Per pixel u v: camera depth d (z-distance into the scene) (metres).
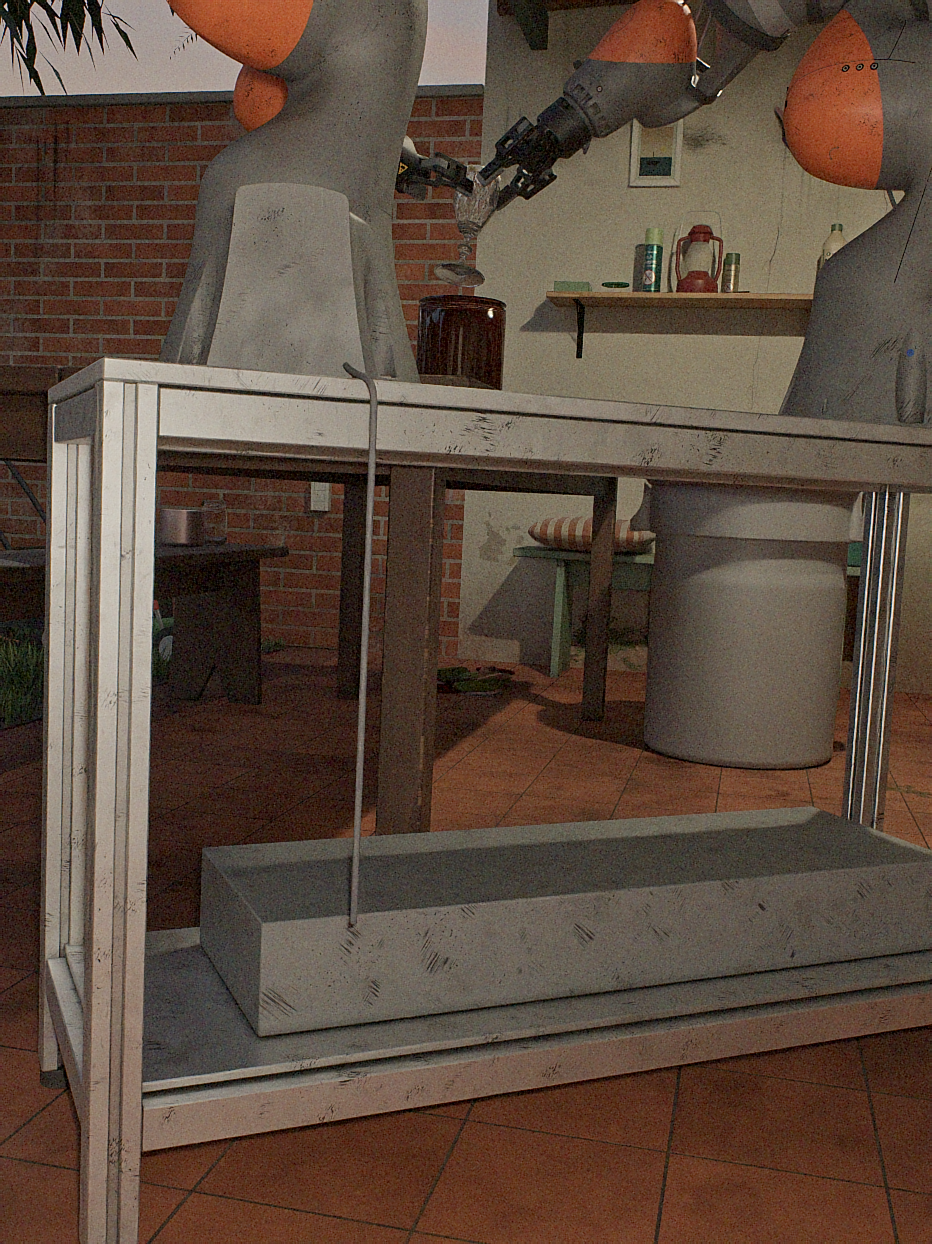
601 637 3.588
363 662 0.953
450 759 2.987
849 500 3.028
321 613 5.000
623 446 1.072
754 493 2.948
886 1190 1.163
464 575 4.855
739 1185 1.159
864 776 1.659
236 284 0.996
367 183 1.074
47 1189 1.099
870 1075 1.401
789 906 1.287
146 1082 0.986
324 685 4.039
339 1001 1.098
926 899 1.362
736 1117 1.289
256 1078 1.025
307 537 4.986
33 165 5.115
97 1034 0.945
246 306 0.999
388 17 1.076
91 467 1.225
